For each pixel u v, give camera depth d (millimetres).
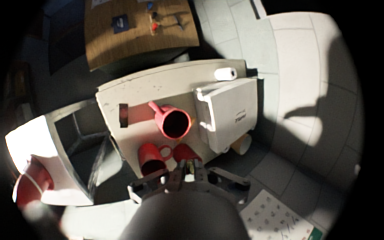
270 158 453
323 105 165
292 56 226
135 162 361
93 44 352
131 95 292
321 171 178
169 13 453
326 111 155
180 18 493
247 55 427
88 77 882
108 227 269
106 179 565
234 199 68
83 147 1060
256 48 362
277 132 428
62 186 223
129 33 420
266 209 245
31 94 408
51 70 556
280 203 233
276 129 430
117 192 469
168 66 311
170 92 341
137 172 377
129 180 548
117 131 304
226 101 324
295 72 246
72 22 290
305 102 247
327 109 148
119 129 305
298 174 287
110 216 327
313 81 182
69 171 247
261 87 439
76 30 551
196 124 425
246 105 381
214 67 381
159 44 514
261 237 159
